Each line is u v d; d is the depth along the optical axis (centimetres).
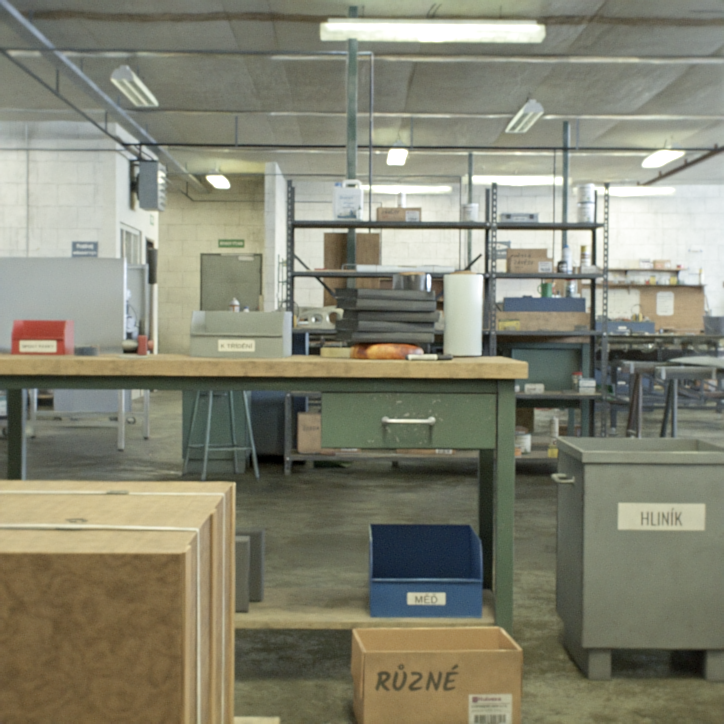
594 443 462.4
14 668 211.0
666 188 2341.3
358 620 408.2
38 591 210.8
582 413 1021.7
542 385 978.3
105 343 1125.0
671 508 413.2
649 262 2445.0
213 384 400.7
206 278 2451.0
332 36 1075.1
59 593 210.8
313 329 963.1
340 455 970.8
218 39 1218.4
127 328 1207.8
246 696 394.6
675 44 1221.0
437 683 357.1
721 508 413.4
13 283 1125.0
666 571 413.7
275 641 462.5
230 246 2449.9
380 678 355.8
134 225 1882.8
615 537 413.3
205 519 246.6
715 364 967.4
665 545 413.5
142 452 1121.4
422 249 2453.2
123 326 1124.4
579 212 989.9
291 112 1634.7
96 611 210.9
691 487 413.2
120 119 1546.7
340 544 665.1
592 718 375.7
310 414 983.2
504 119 1684.1
